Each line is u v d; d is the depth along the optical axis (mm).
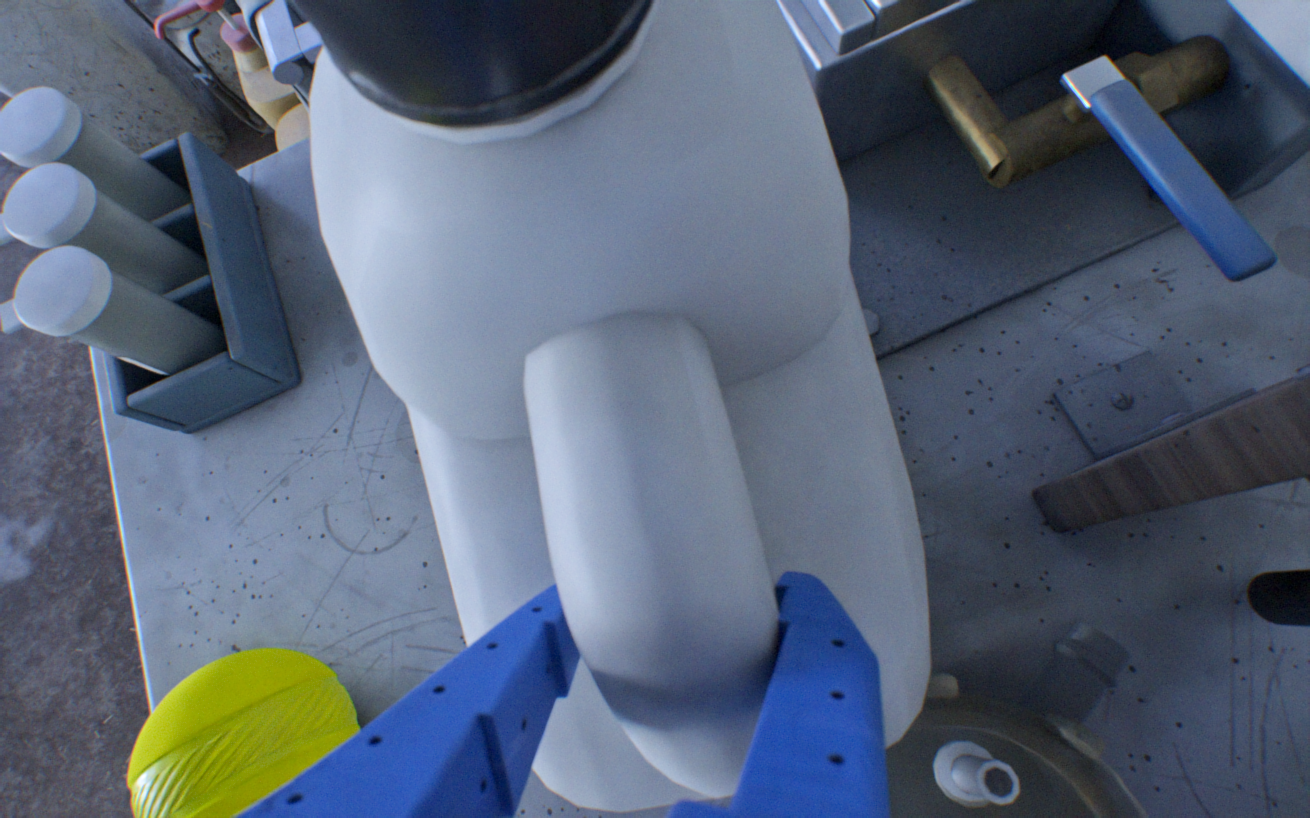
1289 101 238
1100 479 216
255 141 1632
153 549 318
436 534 299
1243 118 255
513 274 89
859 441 125
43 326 244
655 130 82
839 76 254
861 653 89
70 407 1508
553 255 88
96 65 1330
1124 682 245
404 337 101
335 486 312
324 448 318
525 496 129
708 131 86
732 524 89
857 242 299
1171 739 239
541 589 129
